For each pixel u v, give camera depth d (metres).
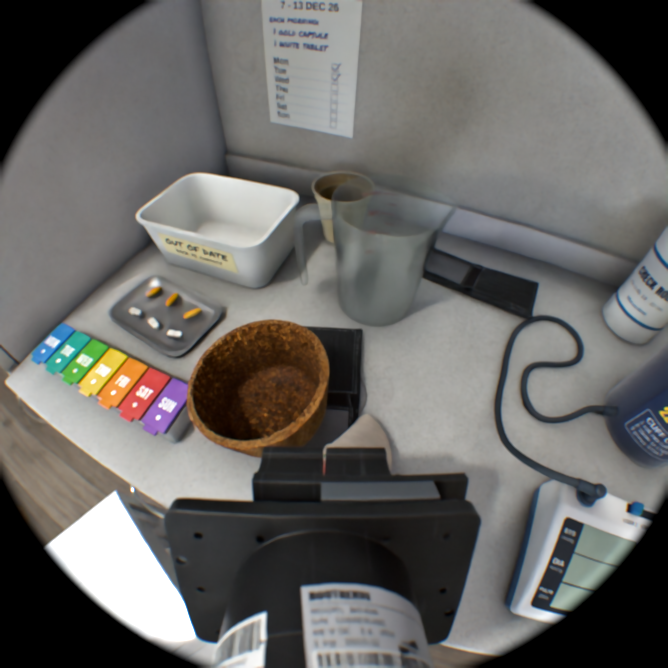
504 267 0.495
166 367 0.371
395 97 0.430
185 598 0.101
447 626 0.109
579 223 0.447
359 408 0.346
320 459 0.129
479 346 0.401
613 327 0.415
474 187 0.479
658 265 0.336
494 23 0.319
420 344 0.400
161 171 0.489
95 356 0.340
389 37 0.377
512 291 0.442
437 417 0.342
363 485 0.109
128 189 0.446
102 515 0.336
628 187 0.380
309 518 0.095
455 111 0.413
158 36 0.384
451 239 0.535
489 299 0.441
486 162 0.445
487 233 0.514
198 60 0.466
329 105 0.473
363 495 0.105
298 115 0.504
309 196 0.604
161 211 0.456
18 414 1.192
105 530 0.326
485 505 0.287
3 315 0.330
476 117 0.408
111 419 0.328
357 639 0.064
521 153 0.416
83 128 0.349
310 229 0.542
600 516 0.225
